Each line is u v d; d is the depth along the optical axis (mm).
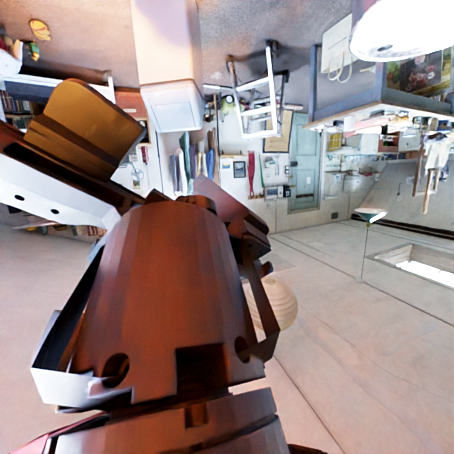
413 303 1772
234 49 1742
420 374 1147
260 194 3709
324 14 1361
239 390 1140
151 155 2916
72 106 65
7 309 1285
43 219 2566
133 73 2047
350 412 992
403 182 4437
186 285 50
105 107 67
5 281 1517
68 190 66
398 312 1675
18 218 2460
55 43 1494
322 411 1007
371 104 1298
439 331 1443
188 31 1054
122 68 1937
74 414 886
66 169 69
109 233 76
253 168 3537
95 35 1452
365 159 4714
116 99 2316
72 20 1288
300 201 4201
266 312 63
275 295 1192
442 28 589
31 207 74
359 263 2606
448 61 1589
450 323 1495
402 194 4301
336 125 1621
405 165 4633
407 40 654
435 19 551
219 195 147
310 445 876
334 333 1507
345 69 2161
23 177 59
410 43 670
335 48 1500
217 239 71
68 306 52
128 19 1326
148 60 1104
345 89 2719
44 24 1295
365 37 640
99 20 1312
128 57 1764
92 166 73
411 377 1136
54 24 1305
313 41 1665
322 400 1059
